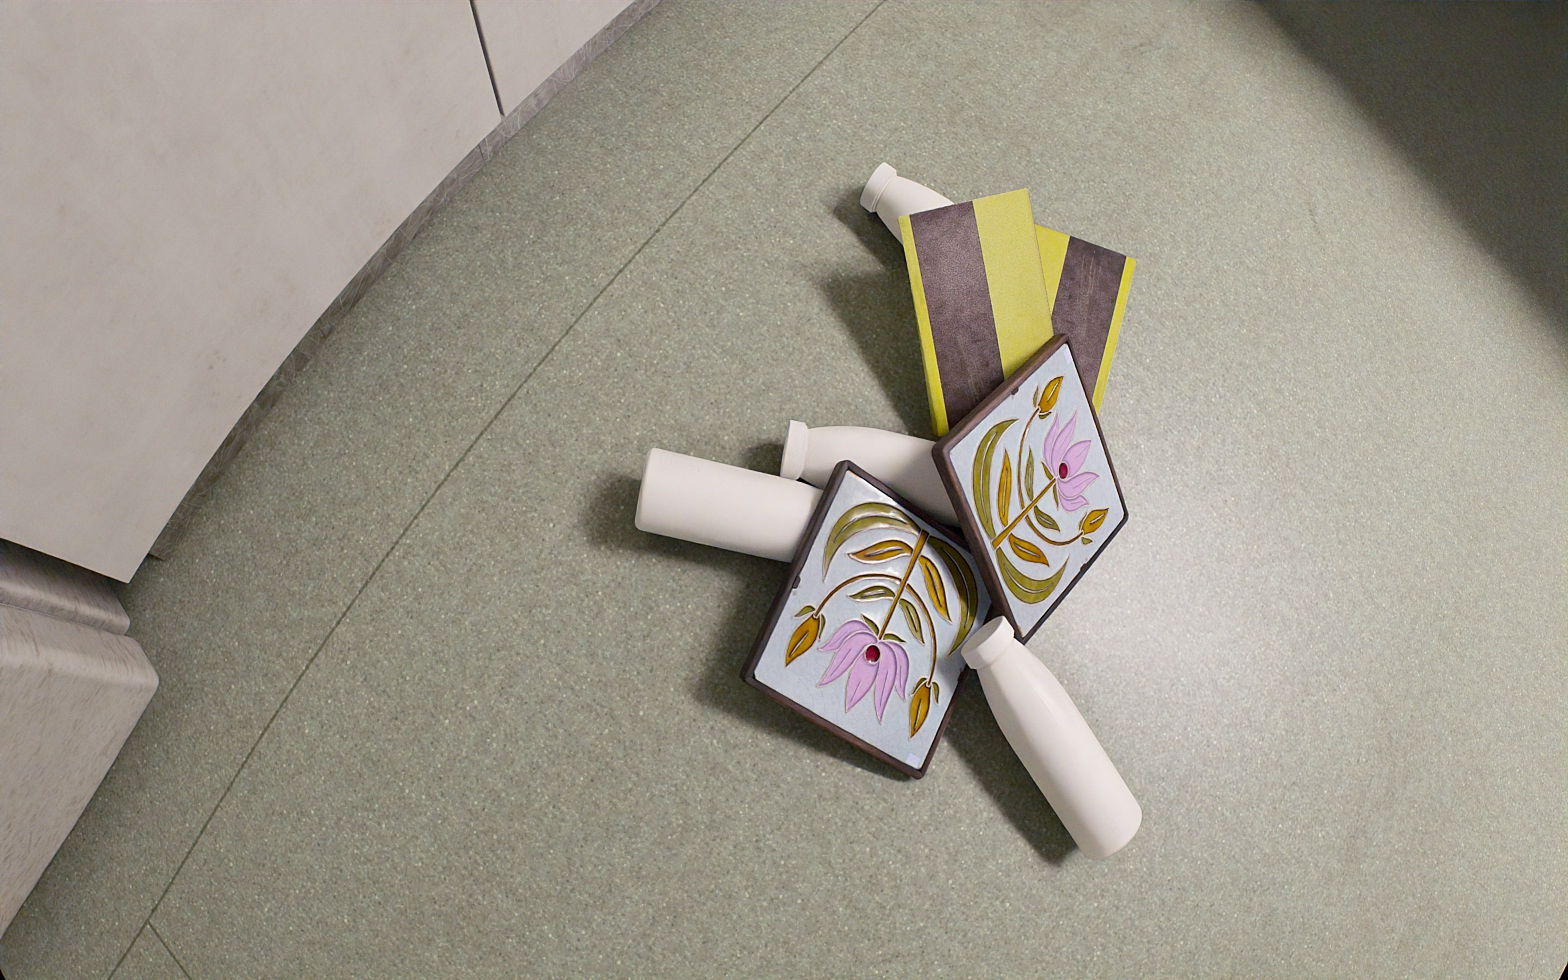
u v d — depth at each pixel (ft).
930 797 1.891
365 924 1.672
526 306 2.138
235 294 1.415
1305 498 2.209
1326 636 2.094
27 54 0.744
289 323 1.628
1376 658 2.090
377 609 1.886
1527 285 2.648
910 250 1.994
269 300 1.524
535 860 1.768
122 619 1.636
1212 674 2.033
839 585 1.835
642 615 1.949
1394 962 1.825
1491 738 2.050
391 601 1.896
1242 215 2.480
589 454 2.044
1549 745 2.061
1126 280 1.982
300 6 1.139
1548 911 1.894
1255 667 2.049
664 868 1.793
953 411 2.050
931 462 1.926
